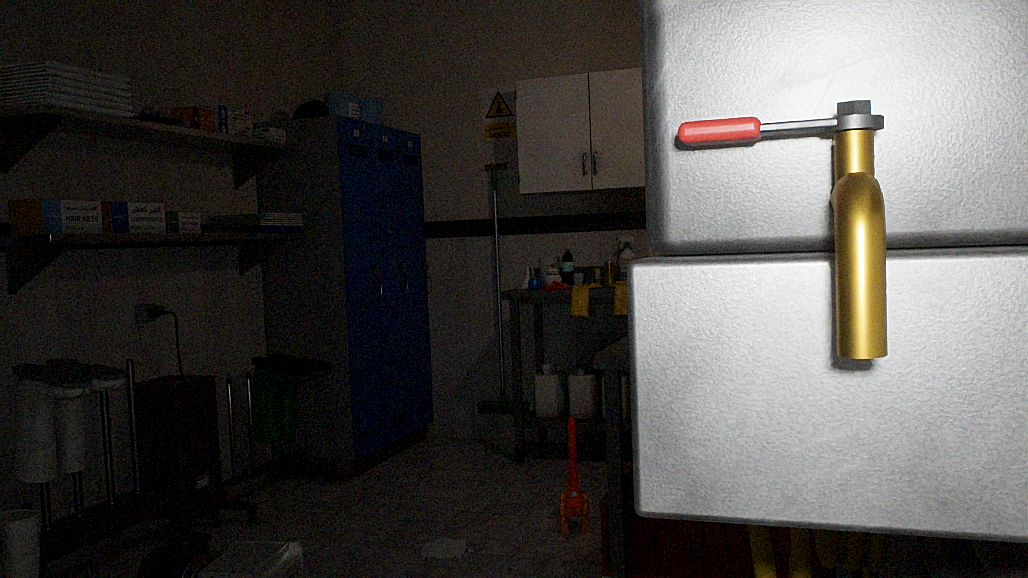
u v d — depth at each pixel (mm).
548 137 4397
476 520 3522
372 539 3344
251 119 4245
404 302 4704
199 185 3873
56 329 3123
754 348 303
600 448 4640
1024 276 275
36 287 3046
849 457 296
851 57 296
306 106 4244
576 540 3243
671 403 314
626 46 4536
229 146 3792
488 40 4782
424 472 4295
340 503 3831
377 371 4397
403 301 4693
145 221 3226
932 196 291
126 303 3445
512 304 4354
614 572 2032
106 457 3137
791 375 300
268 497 3969
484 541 3272
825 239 303
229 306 4056
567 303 4739
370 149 4371
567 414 4512
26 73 2799
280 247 4250
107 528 3078
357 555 3177
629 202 4589
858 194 245
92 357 3277
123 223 3130
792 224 306
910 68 290
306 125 4154
